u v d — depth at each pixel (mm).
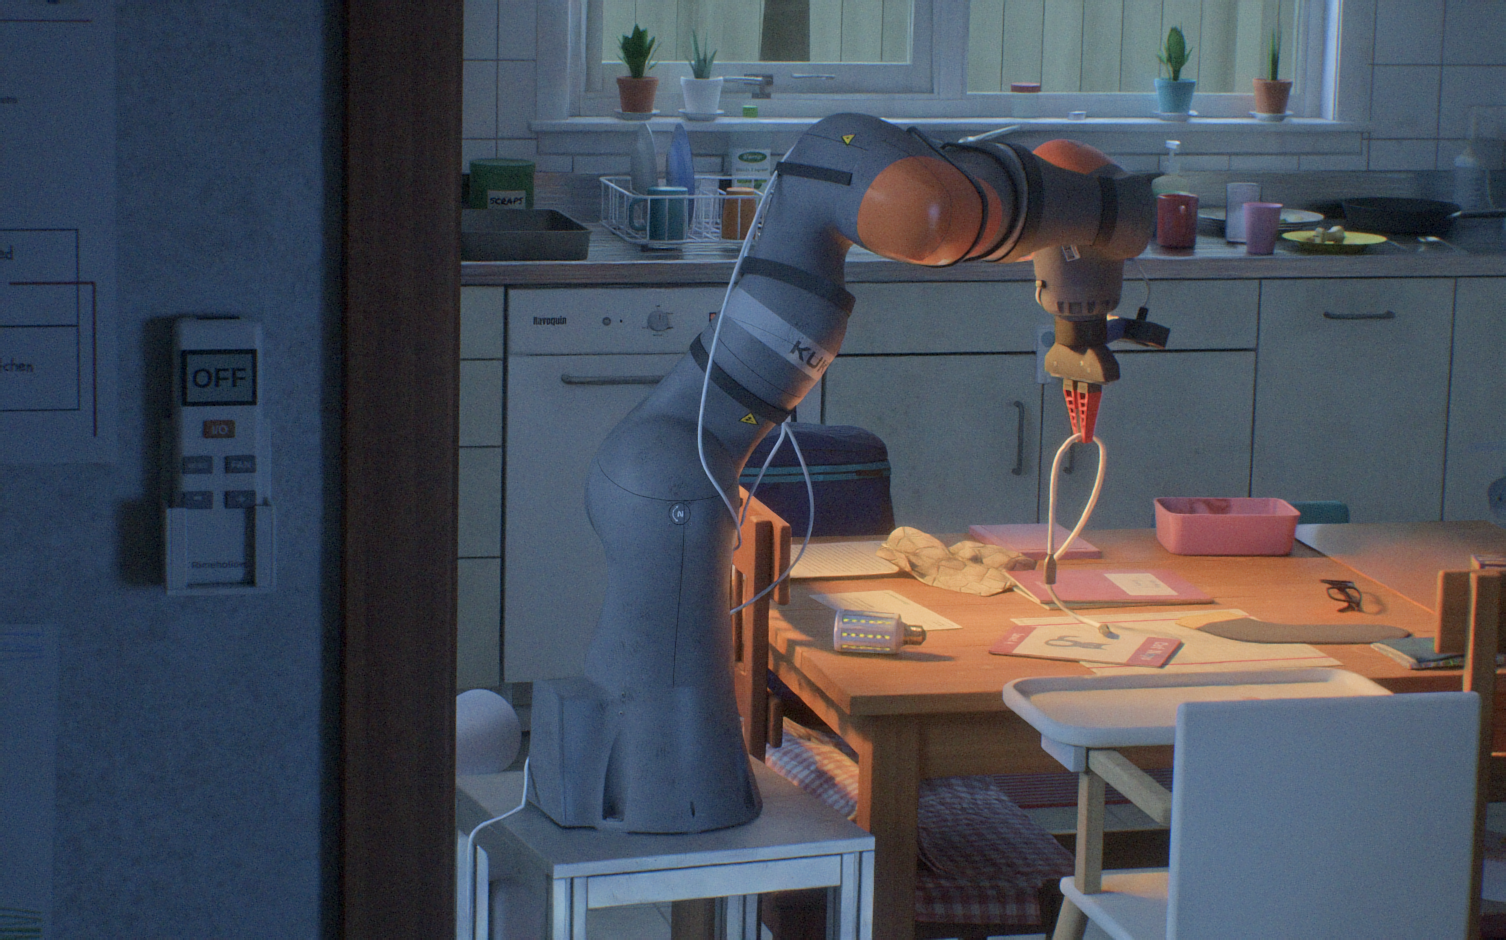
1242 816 4026
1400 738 4053
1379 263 7361
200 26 2136
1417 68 7953
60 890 2206
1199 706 3994
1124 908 4239
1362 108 7937
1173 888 4026
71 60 2121
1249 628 4812
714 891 4242
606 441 4330
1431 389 7449
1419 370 7435
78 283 2144
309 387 2187
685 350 7078
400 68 2153
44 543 2168
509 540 7067
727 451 4351
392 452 2192
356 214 2161
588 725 4304
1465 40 7967
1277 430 7388
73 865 2206
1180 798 4007
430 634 2219
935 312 7182
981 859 4797
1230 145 7885
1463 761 4075
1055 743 4296
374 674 2212
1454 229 7835
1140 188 4570
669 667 4287
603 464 4289
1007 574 5098
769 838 4284
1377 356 7409
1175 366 7315
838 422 7177
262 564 2170
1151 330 4642
